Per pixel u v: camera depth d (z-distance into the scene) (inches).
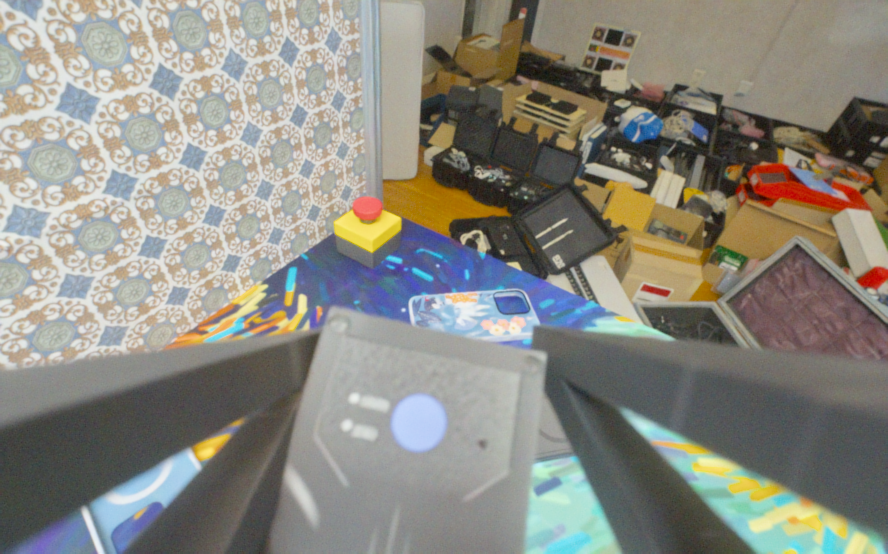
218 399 2.03
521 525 2.83
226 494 2.41
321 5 17.47
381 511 2.79
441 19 134.40
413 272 23.07
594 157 99.39
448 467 2.93
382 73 76.64
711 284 77.02
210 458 2.62
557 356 3.32
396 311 20.84
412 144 87.55
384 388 3.10
